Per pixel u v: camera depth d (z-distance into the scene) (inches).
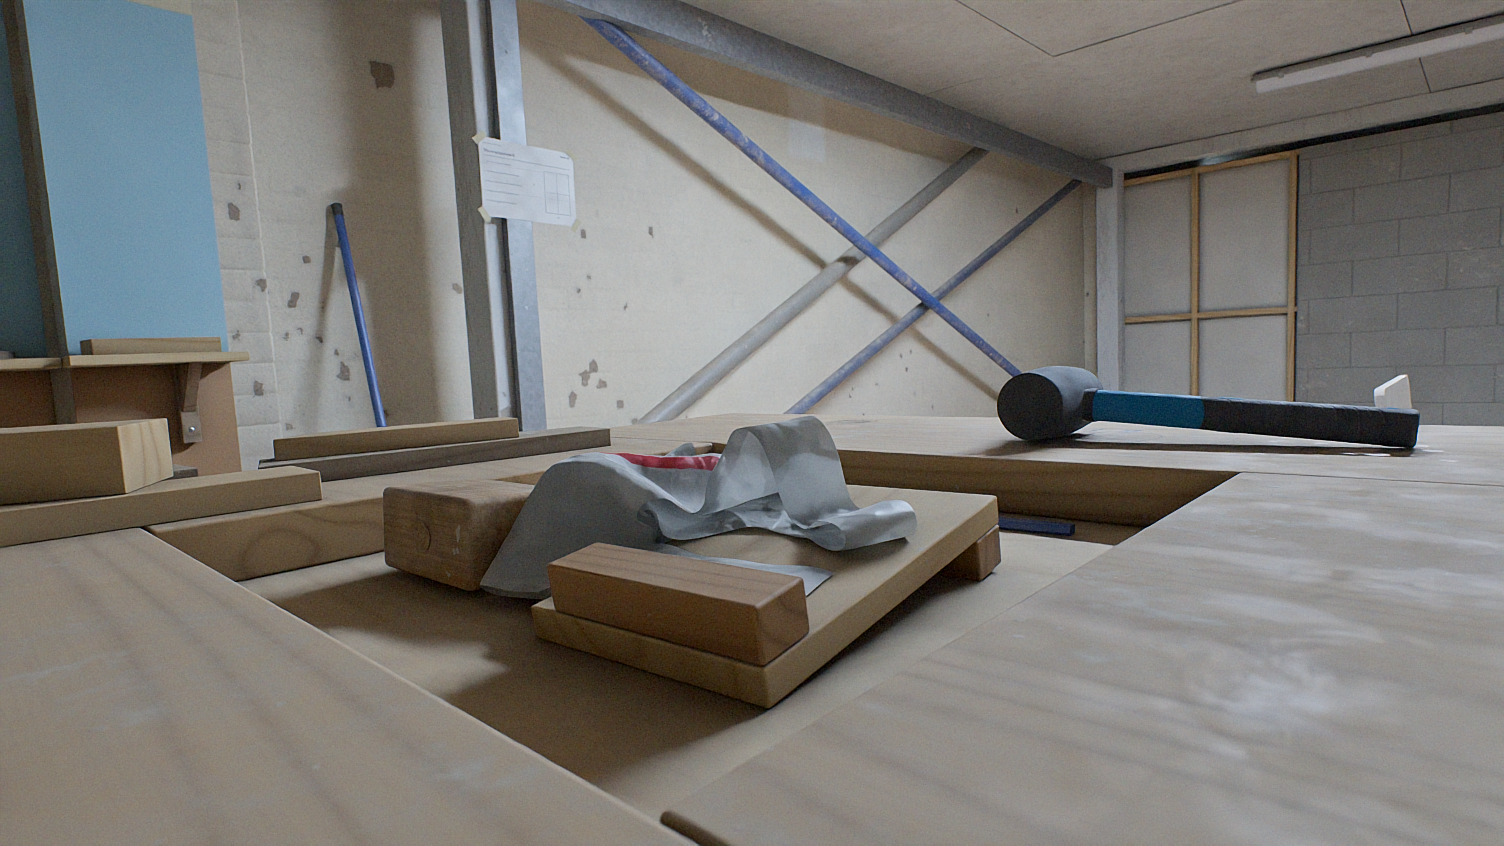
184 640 11.17
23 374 68.58
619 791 9.96
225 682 9.53
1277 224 209.29
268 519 21.81
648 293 119.05
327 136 86.13
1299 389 206.78
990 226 197.40
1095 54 142.65
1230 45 141.61
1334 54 148.96
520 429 88.64
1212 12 126.63
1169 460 22.95
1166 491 21.82
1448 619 9.59
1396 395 73.10
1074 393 27.69
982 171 193.61
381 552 24.08
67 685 9.69
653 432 40.47
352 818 6.46
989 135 170.15
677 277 123.14
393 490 20.94
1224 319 219.89
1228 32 135.42
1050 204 203.66
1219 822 5.83
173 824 6.50
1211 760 6.68
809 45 132.40
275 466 26.52
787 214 141.56
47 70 64.28
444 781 6.97
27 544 18.85
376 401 84.12
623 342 115.92
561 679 13.61
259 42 81.21
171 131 70.34
